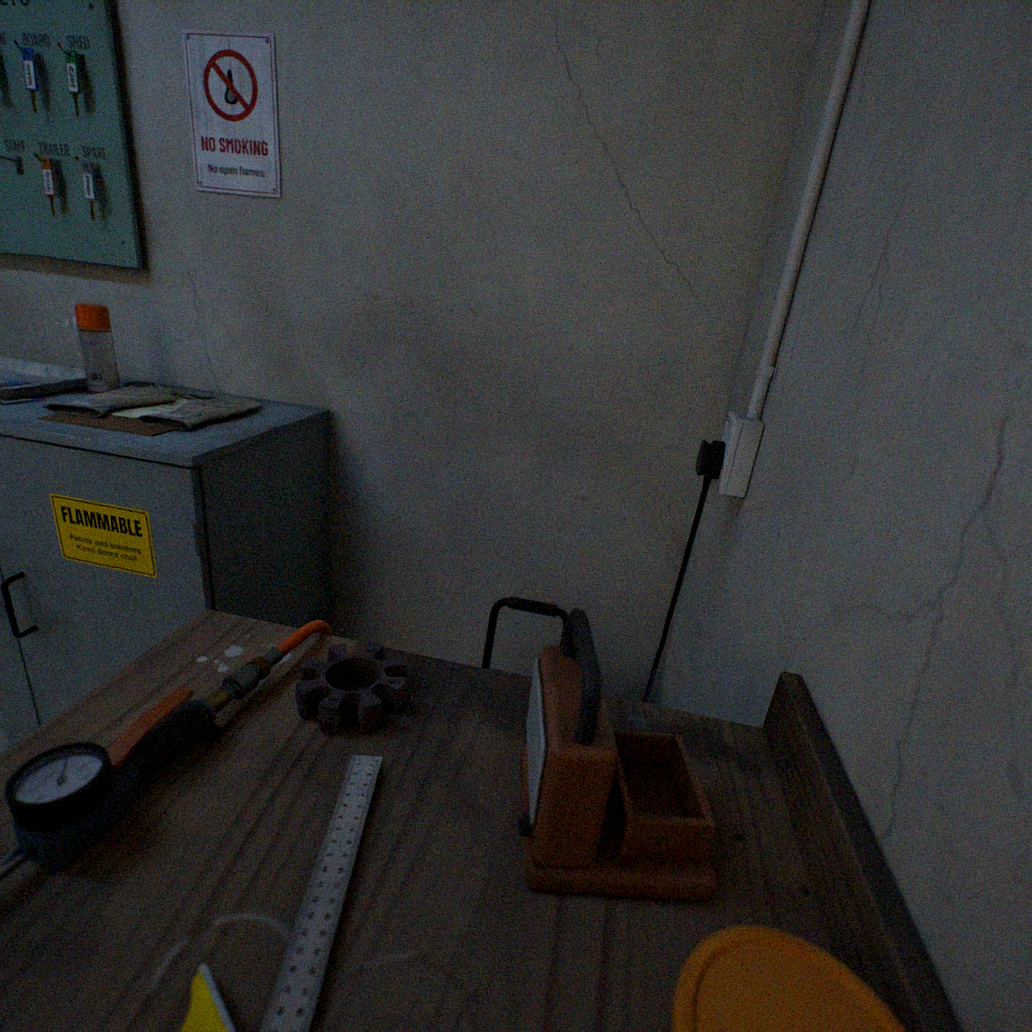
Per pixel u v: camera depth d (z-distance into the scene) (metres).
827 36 0.861
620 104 1.016
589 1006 0.330
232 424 1.114
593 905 0.385
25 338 1.430
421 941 0.353
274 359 1.316
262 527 1.147
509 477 1.300
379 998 0.323
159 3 1.108
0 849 0.378
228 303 1.291
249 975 0.327
